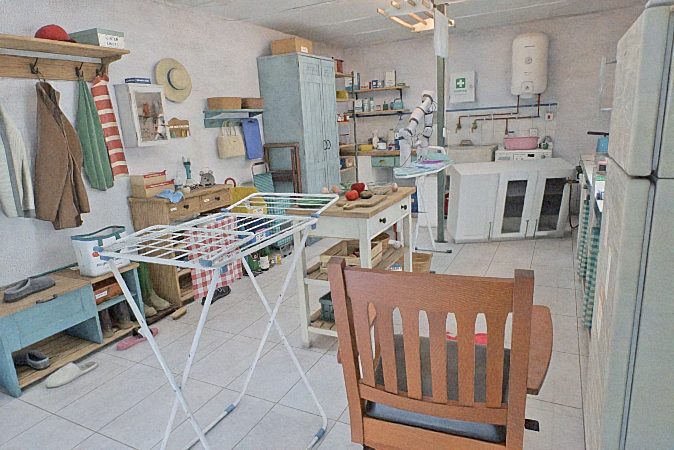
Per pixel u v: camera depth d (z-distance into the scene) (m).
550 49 5.174
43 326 2.406
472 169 4.363
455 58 5.675
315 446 1.832
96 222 3.064
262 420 2.013
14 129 2.427
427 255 3.665
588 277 2.450
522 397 1.074
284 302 3.327
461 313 1.026
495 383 1.092
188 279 3.764
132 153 3.290
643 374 1.209
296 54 4.307
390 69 6.093
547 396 2.062
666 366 1.179
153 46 3.400
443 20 3.541
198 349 2.695
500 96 5.540
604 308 1.399
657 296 1.149
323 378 2.313
